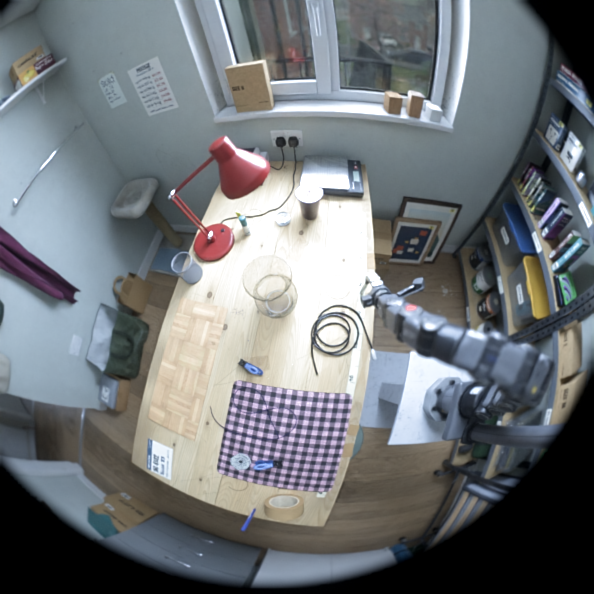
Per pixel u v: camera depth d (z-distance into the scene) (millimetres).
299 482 351
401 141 832
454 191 940
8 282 566
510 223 686
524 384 78
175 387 576
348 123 844
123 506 404
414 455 664
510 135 517
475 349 158
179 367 615
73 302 998
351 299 657
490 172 736
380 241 1149
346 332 604
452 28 367
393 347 1136
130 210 1194
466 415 269
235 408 523
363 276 690
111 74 726
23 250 649
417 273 1360
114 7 400
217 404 537
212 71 837
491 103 469
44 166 723
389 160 939
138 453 422
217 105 945
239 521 538
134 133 1078
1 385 296
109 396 1032
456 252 1294
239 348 633
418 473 558
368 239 761
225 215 945
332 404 489
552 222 361
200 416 516
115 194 1387
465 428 254
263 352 616
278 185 989
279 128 948
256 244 835
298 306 679
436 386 456
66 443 788
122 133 1082
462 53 395
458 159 779
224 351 634
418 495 422
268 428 476
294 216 877
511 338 528
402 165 937
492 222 909
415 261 1368
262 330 656
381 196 1148
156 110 933
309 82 786
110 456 821
